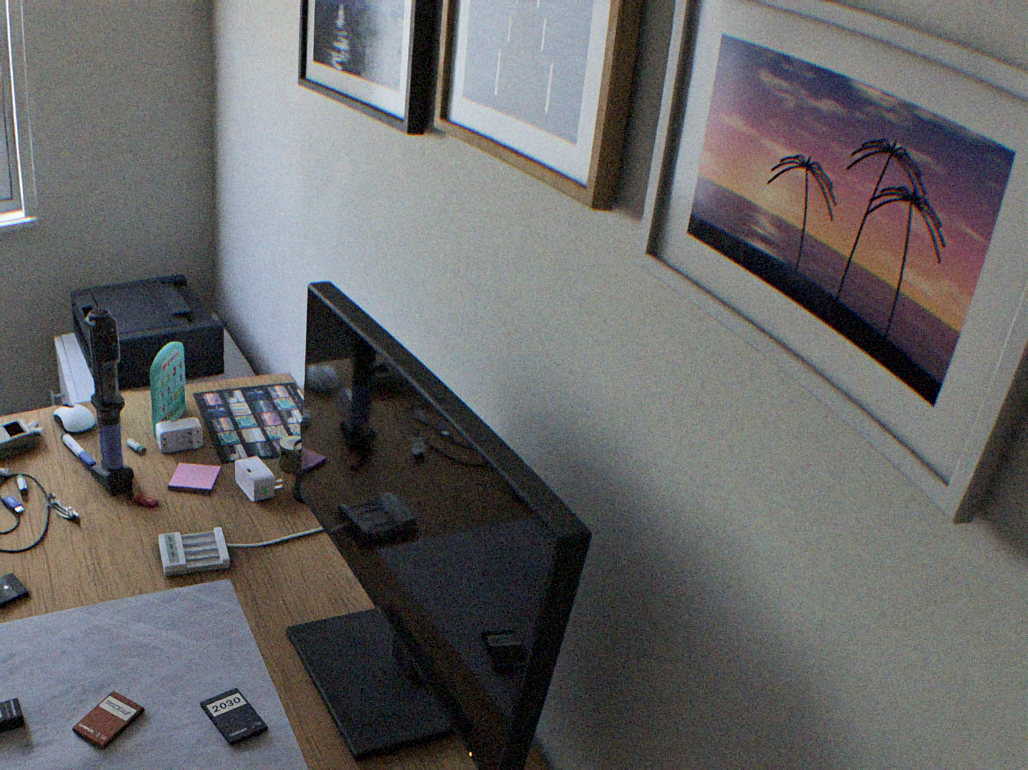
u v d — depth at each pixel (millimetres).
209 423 1791
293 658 1369
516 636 924
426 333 1313
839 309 549
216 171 2177
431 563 1065
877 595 634
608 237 827
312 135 1492
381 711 1287
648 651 988
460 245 1129
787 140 521
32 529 1568
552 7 702
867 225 487
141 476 1670
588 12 658
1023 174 341
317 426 1284
